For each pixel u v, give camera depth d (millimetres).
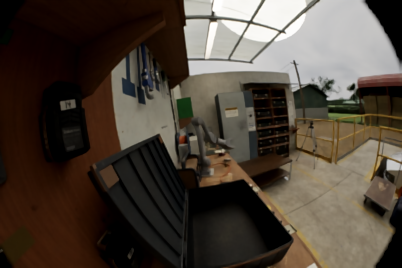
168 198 383
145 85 504
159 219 269
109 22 129
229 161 1273
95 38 152
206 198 634
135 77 485
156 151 468
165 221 290
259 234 368
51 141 90
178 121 1742
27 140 68
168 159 578
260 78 3034
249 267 205
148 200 268
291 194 1557
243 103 2702
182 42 670
